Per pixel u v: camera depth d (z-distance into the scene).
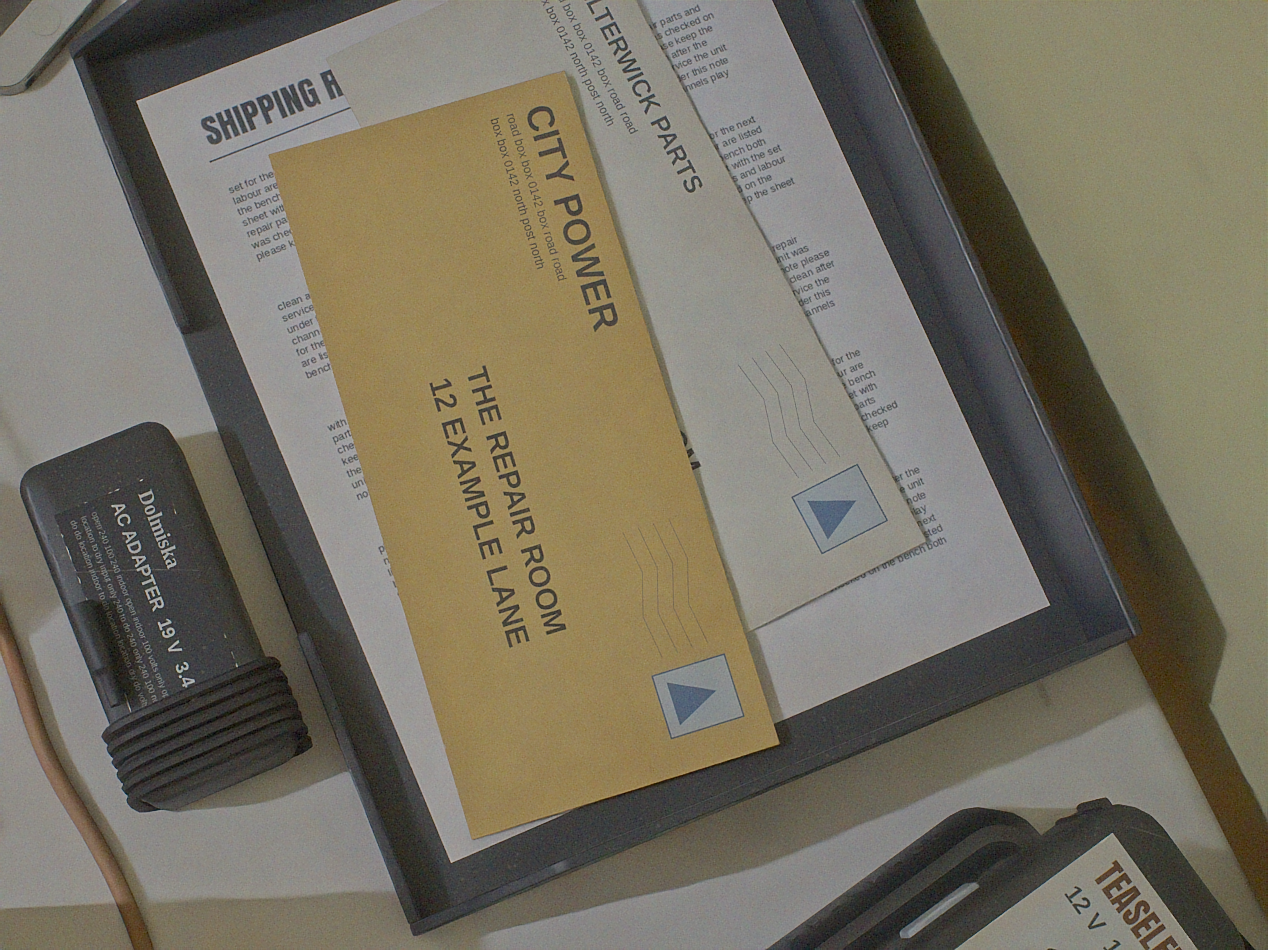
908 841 0.806
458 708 0.794
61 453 0.814
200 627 0.772
